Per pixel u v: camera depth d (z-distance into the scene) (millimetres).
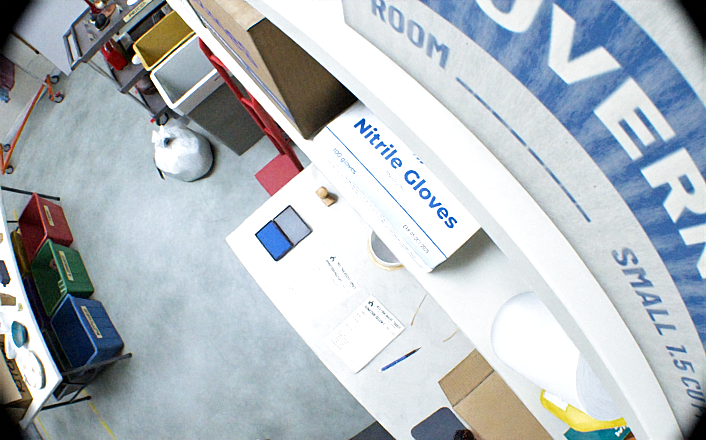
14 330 1073
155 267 1875
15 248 1791
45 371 1071
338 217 1088
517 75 67
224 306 1812
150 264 1881
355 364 1003
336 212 1091
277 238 1076
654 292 68
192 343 1789
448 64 87
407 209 404
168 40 1437
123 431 1715
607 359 93
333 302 1047
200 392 1740
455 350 999
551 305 109
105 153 2040
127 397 1755
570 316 100
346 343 1015
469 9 63
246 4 257
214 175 1935
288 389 1718
